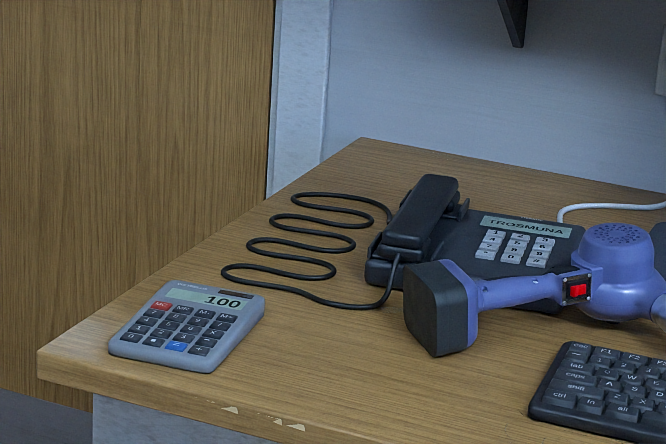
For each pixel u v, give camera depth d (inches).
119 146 85.95
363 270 62.83
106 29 84.01
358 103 79.53
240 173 83.38
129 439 57.92
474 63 76.37
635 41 72.85
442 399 52.46
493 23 75.36
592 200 72.72
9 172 89.51
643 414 50.64
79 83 85.75
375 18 77.74
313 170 74.29
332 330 57.17
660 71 71.34
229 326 55.33
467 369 54.78
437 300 54.22
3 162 89.47
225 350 54.12
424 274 55.73
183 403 52.16
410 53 77.56
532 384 53.96
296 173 81.61
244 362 54.19
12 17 86.20
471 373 54.49
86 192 87.77
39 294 91.32
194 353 53.38
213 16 81.17
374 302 59.85
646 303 57.02
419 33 77.05
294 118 80.68
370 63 78.59
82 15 84.35
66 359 53.63
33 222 89.90
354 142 78.86
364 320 58.20
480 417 51.40
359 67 78.90
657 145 73.94
